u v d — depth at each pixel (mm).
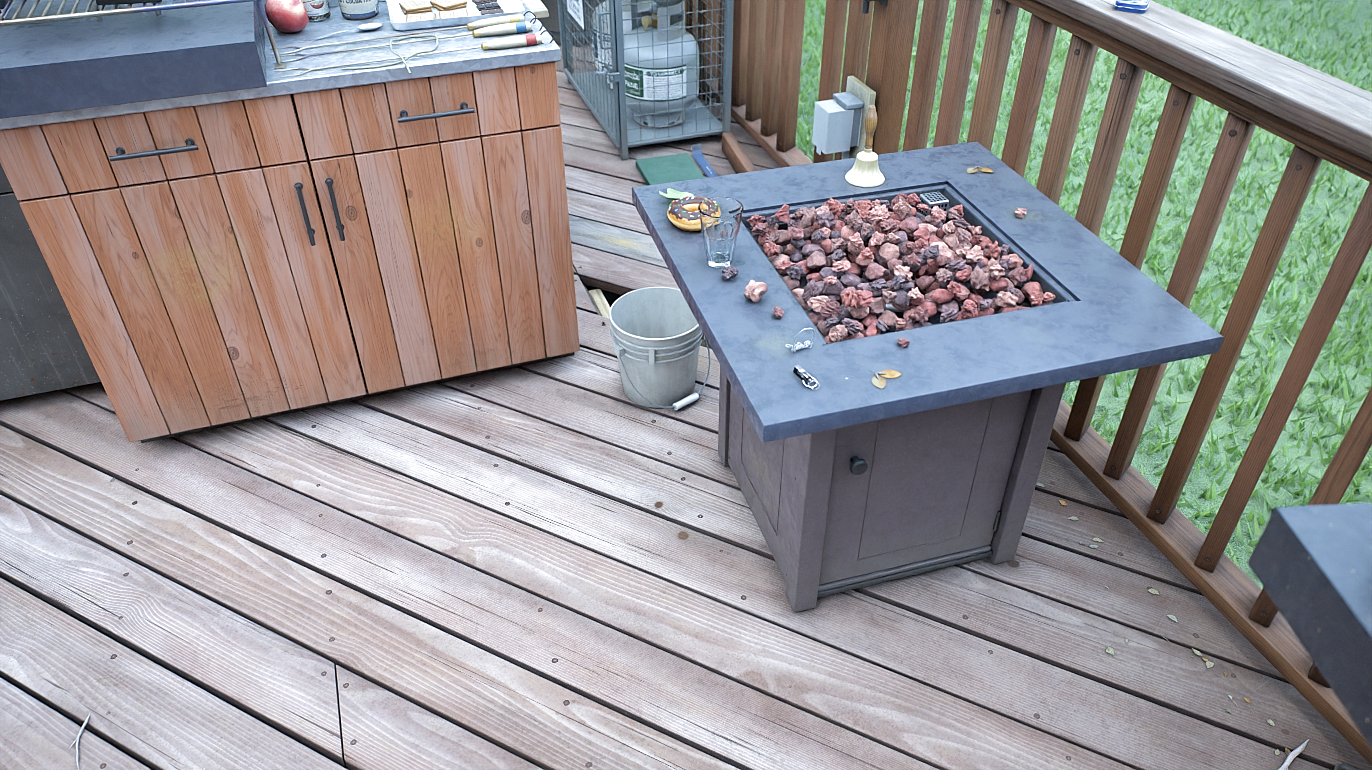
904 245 1792
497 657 1937
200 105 1957
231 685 1887
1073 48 2034
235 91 1952
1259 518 3058
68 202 1978
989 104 2374
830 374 1554
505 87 2142
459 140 2178
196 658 1936
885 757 1764
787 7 3264
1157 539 2089
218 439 2453
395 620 2009
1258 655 1937
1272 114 1617
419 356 2463
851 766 1751
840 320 1732
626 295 2540
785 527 1984
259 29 2074
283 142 2052
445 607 2035
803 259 1887
